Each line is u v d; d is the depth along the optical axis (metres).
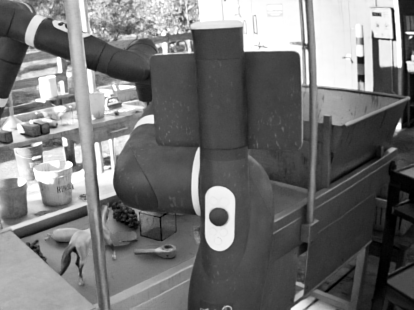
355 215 1.672
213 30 0.699
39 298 0.699
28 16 1.297
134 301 1.090
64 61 7.770
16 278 0.744
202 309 0.827
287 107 0.731
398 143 4.947
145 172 0.896
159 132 0.855
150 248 1.362
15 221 3.399
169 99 0.825
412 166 1.314
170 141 0.850
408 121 5.494
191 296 0.858
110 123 3.467
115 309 1.063
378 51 5.496
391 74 5.388
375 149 1.740
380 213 2.200
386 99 1.866
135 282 1.194
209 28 0.701
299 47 6.486
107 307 1.010
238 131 0.743
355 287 1.892
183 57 0.792
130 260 1.308
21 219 3.423
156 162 0.893
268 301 1.418
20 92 11.701
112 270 1.267
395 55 5.287
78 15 0.843
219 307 0.808
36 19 1.293
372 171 1.698
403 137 5.149
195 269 0.852
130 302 1.084
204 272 0.823
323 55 6.265
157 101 0.839
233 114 0.734
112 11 14.426
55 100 5.270
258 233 0.798
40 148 5.150
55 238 1.457
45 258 1.327
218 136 0.748
